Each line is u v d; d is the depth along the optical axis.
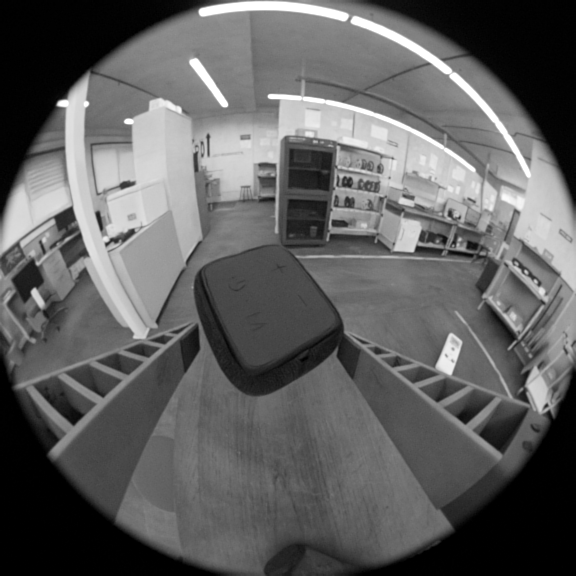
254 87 2.008
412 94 1.331
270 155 4.270
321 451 0.209
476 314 1.454
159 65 0.603
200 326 1.302
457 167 2.121
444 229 3.080
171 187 1.417
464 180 2.291
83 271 1.853
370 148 1.901
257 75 1.573
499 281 1.396
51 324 0.879
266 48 0.835
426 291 1.781
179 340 0.072
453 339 0.355
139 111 1.628
